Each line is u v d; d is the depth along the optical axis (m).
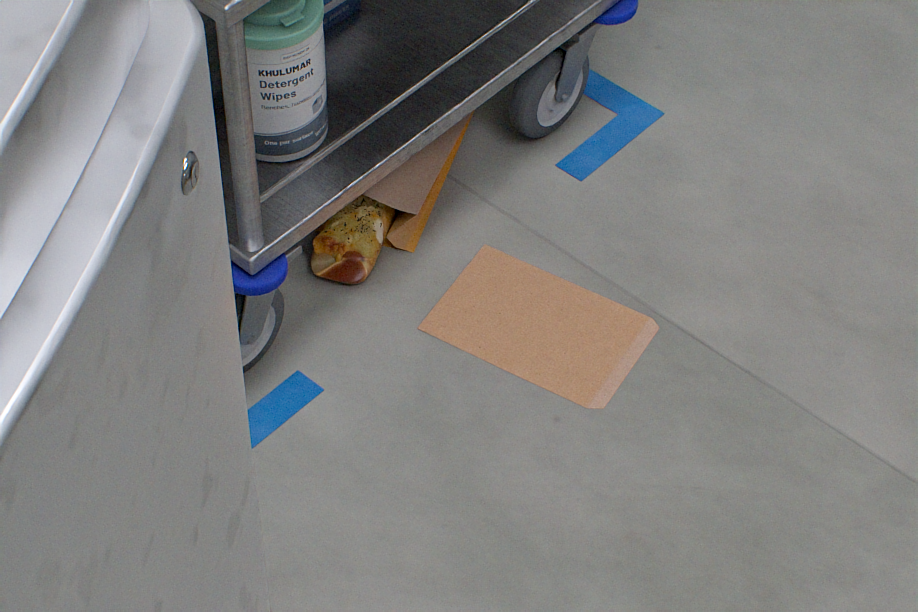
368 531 1.916
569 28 2.113
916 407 2.031
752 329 2.100
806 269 2.160
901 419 2.020
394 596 1.866
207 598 1.312
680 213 2.216
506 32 2.097
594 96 2.345
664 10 2.457
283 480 1.956
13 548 0.938
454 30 2.098
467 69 2.056
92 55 0.986
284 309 2.110
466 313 2.107
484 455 1.981
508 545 1.907
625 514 1.934
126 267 1.005
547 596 1.868
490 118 2.318
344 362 2.061
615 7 2.172
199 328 1.172
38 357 0.925
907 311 2.120
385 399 2.028
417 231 2.190
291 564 1.888
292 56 1.853
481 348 2.074
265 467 1.967
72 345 0.949
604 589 1.874
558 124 2.292
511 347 2.076
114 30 1.016
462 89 2.035
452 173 2.255
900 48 2.414
